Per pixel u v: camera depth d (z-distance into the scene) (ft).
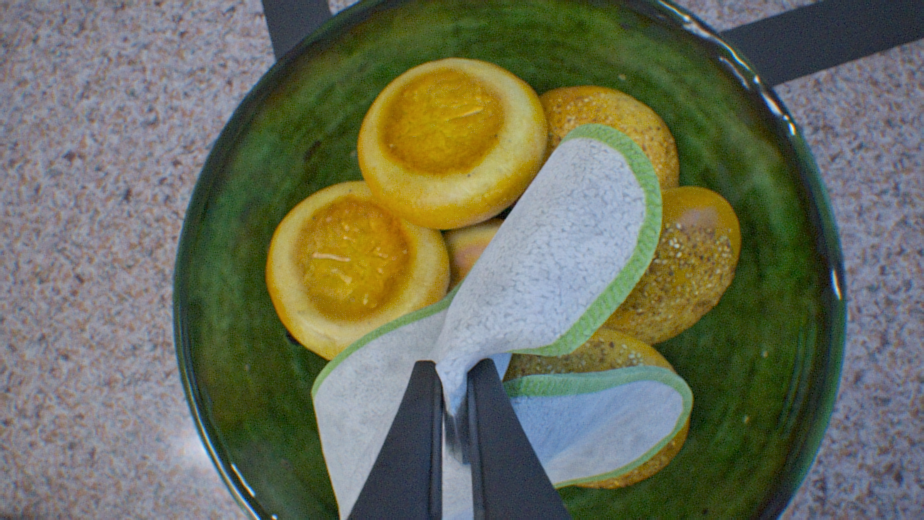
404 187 0.790
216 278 0.853
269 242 0.911
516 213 0.403
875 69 1.051
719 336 0.870
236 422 0.822
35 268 1.164
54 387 1.133
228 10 1.183
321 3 1.164
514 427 0.321
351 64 0.881
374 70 0.899
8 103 1.214
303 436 0.876
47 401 1.132
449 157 0.788
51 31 1.222
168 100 1.174
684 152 0.883
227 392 0.831
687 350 0.903
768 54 1.072
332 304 0.824
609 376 0.475
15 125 1.205
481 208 0.774
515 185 0.774
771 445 0.758
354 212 0.872
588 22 0.850
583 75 0.903
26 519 1.111
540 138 0.787
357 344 0.796
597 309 0.356
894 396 0.989
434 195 0.774
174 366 1.114
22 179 1.189
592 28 0.854
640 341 0.748
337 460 0.787
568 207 0.365
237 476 0.782
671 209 0.721
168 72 1.181
